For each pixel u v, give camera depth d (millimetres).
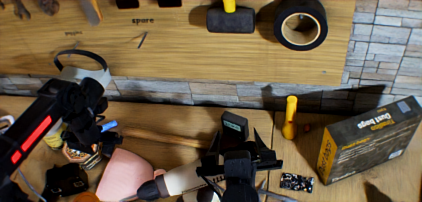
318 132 1042
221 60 944
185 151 1060
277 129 1066
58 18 907
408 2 730
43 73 1118
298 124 1067
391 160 953
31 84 1254
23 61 1083
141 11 851
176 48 935
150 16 860
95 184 1027
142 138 1097
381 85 959
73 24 918
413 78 914
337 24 782
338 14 760
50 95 689
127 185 991
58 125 1054
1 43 1025
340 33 801
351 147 806
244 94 1103
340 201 906
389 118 805
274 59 908
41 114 656
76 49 941
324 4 746
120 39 940
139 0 824
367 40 845
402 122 797
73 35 953
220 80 1068
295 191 942
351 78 963
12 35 988
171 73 1019
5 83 1275
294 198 930
